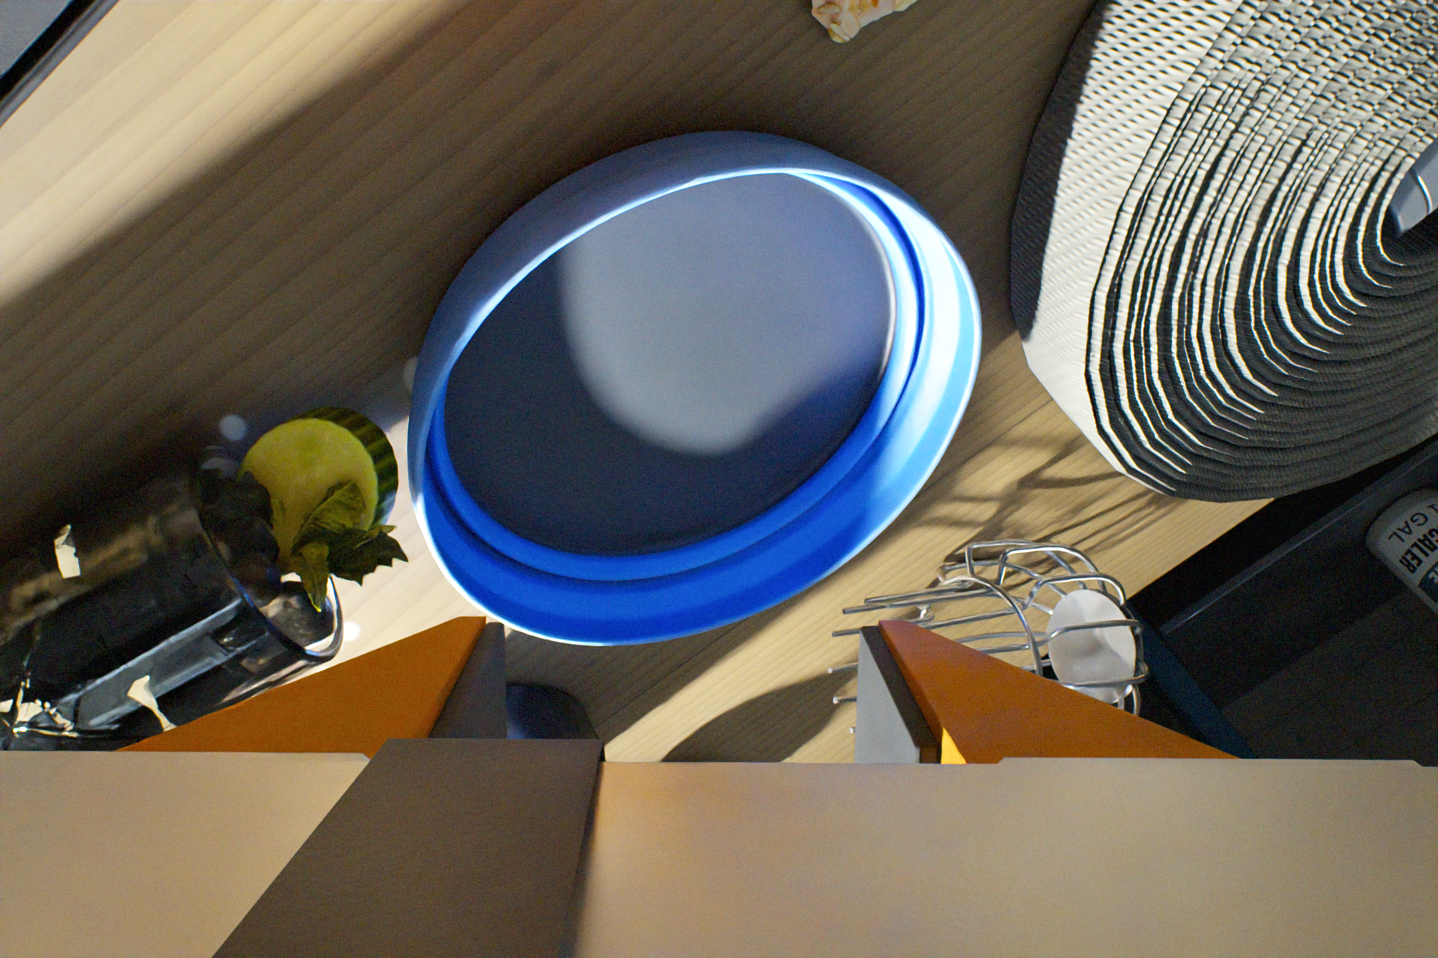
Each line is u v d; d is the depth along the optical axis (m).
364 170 0.306
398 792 0.055
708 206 0.346
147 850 0.053
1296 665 2.331
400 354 0.346
